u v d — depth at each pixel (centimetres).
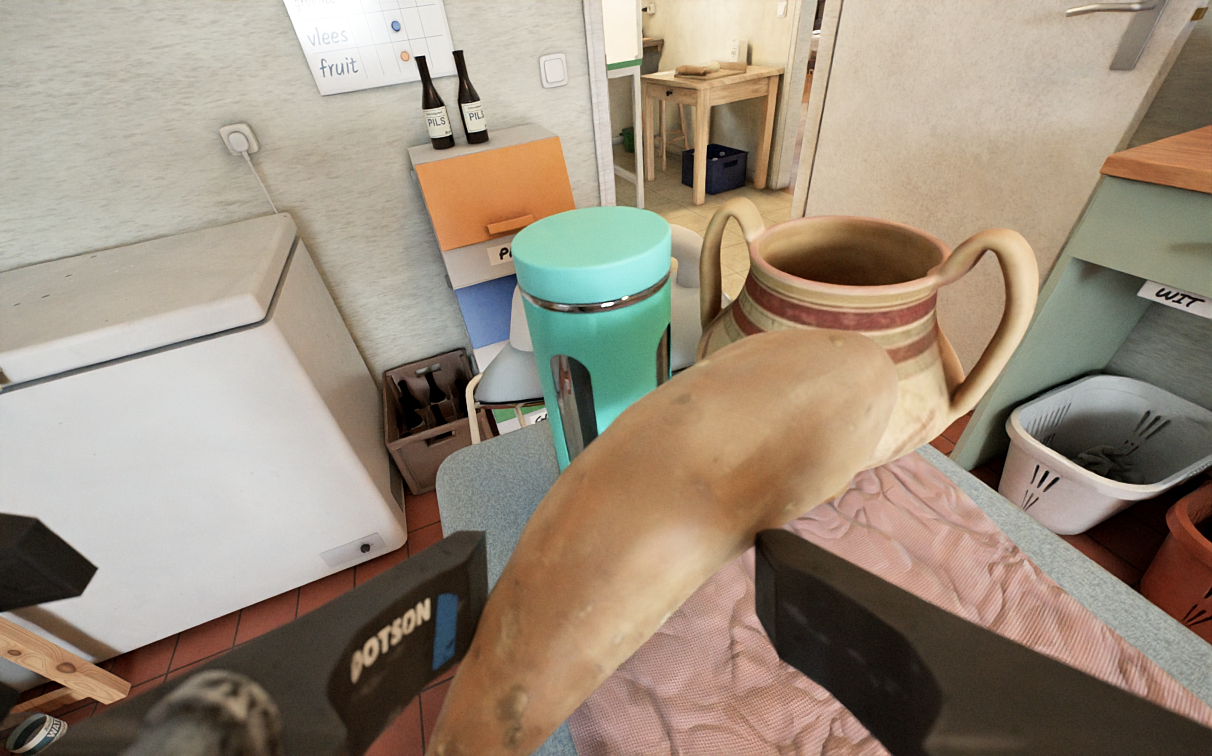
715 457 12.0
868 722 9.3
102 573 101.5
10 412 78.6
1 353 74.2
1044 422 123.5
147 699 7.3
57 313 84.5
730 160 335.1
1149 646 24.3
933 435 24.2
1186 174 72.3
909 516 31.5
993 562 28.4
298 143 122.8
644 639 11.9
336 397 110.3
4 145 104.1
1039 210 118.8
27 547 11.7
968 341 145.8
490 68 129.0
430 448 141.8
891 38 141.4
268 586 121.0
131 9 99.9
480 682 10.9
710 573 12.8
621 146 495.7
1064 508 109.6
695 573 12.0
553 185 123.0
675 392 13.4
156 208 119.6
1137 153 78.6
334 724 6.7
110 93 105.6
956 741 6.1
